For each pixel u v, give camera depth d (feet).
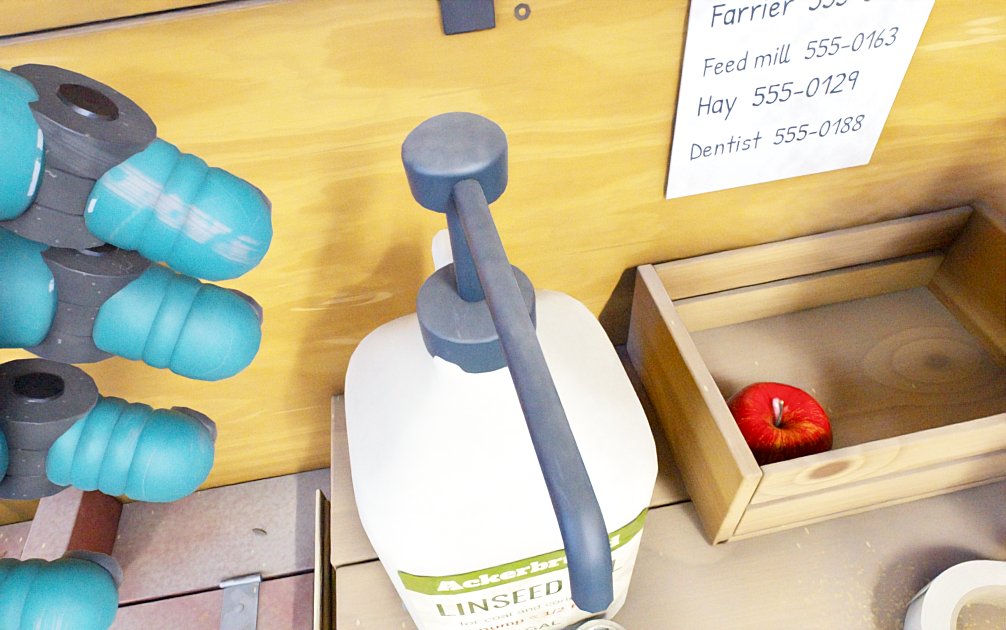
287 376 1.745
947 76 1.345
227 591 1.849
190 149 1.210
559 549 0.941
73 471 0.273
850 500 1.365
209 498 2.063
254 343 0.294
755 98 1.297
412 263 1.512
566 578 1.034
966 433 1.213
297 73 1.134
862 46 1.244
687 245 1.606
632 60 1.213
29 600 0.252
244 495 2.059
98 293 0.257
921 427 1.536
